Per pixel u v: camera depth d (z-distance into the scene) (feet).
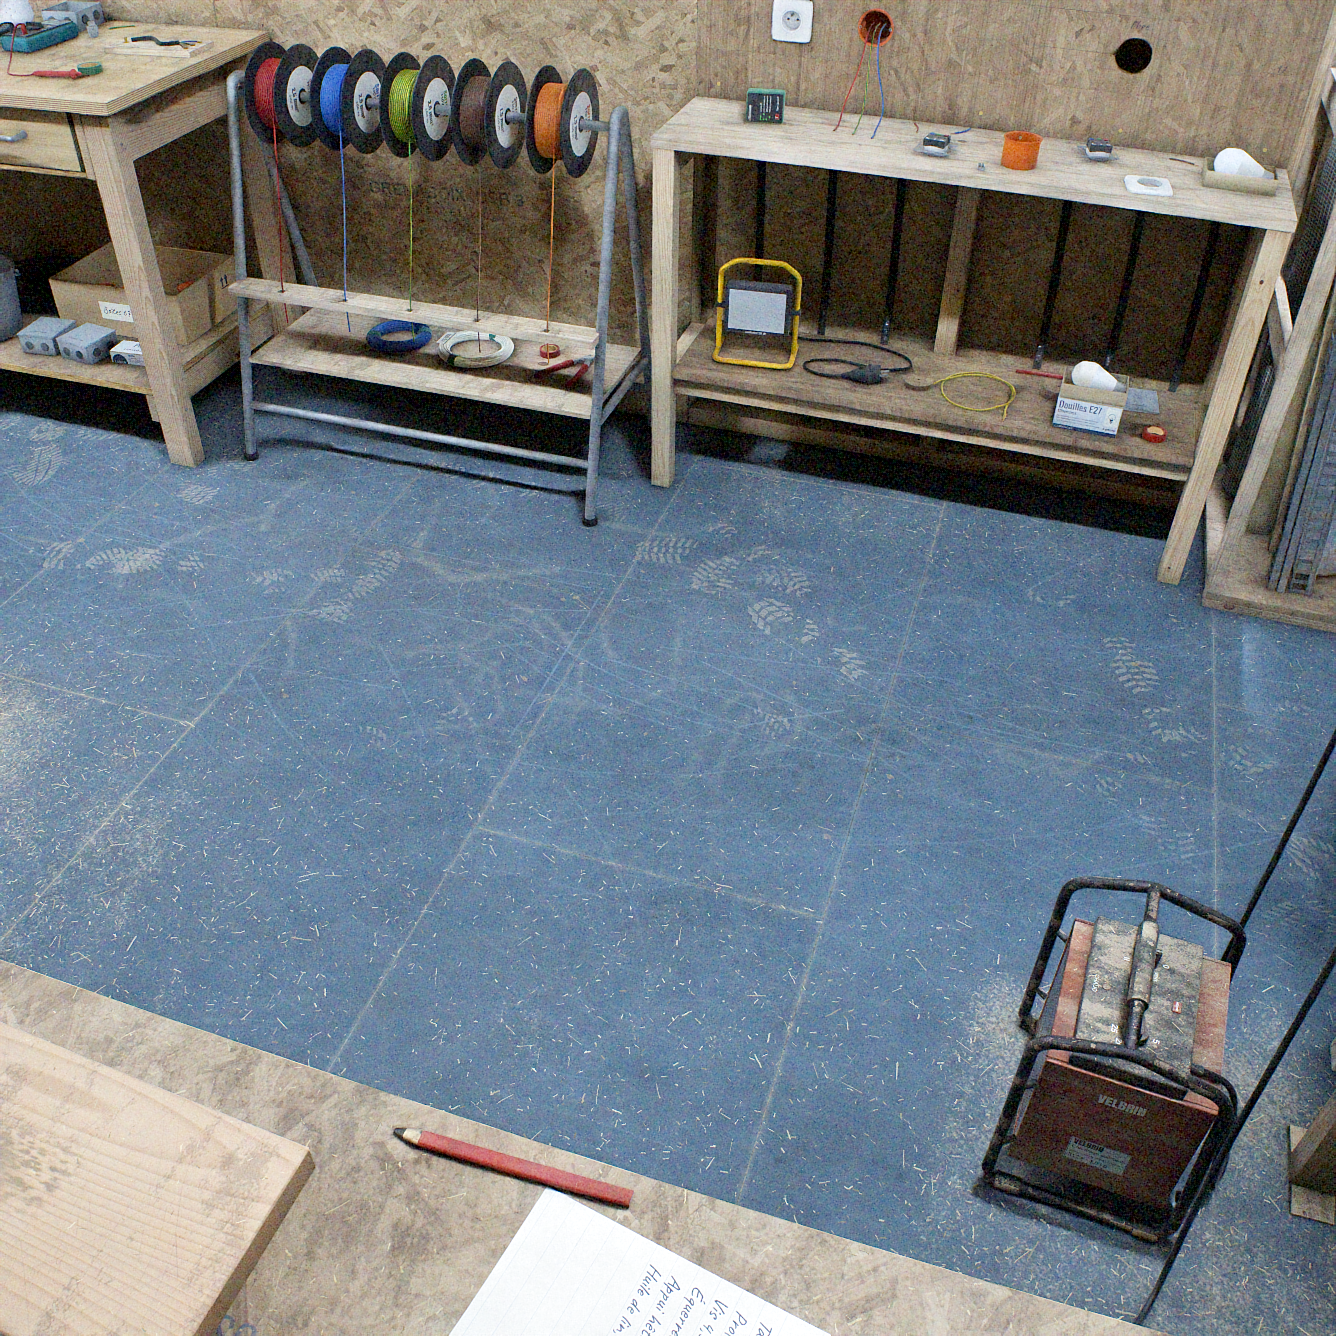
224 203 10.351
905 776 7.210
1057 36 7.634
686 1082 5.686
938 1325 2.533
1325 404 7.541
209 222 10.517
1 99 8.054
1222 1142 4.890
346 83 8.123
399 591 8.512
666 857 6.723
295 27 9.177
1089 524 9.246
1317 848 6.803
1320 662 8.044
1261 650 8.132
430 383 9.129
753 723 7.541
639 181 9.107
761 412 10.176
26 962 6.126
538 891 6.534
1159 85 7.618
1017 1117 5.364
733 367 8.971
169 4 9.367
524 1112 5.559
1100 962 5.017
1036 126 8.006
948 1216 5.203
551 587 8.564
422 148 8.242
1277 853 4.750
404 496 9.425
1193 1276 4.996
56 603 8.376
